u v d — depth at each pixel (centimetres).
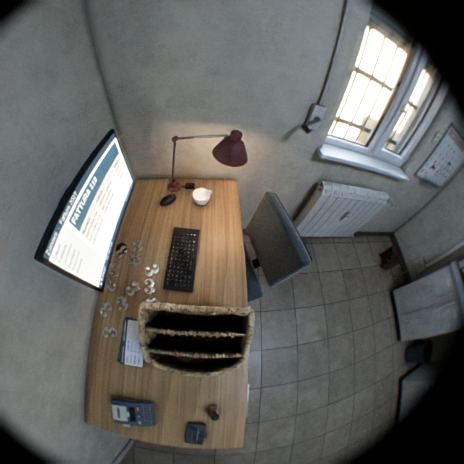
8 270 27.5
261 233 89.2
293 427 68.7
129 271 77.9
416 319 72.9
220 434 37.3
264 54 48.5
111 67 53.5
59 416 25.8
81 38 34.6
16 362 21.7
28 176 33.9
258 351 112.7
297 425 69.2
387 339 94.5
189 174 111.3
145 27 40.1
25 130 29.3
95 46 43.4
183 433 37.8
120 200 67.9
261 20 36.0
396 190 96.8
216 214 95.4
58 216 34.2
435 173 64.8
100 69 53.3
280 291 139.6
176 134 86.6
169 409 44.4
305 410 76.6
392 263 124.2
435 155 53.0
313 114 65.2
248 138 86.1
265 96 65.1
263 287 142.6
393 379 65.6
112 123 76.0
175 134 86.6
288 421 73.3
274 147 88.9
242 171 106.5
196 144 91.8
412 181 83.1
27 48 17.7
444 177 62.2
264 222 84.9
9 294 26.6
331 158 81.1
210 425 40.1
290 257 67.6
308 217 123.3
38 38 18.9
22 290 31.2
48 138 38.8
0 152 23.2
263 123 77.4
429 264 89.8
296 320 124.0
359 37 27.7
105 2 27.0
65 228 36.8
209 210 97.0
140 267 79.1
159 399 46.8
